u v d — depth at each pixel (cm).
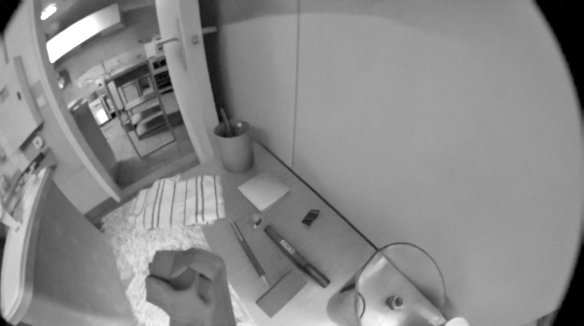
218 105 68.8
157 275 20.9
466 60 6.6
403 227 21.1
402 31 10.2
